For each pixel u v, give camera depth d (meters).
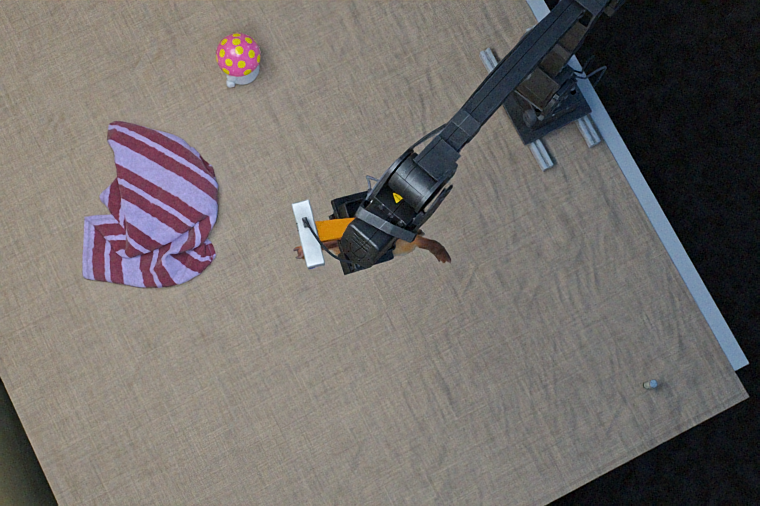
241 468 2.067
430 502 2.059
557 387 2.095
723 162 3.080
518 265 2.133
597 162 2.168
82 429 2.078
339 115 2.181
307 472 2.067
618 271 2.132
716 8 3.155
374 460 2.071
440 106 2.185
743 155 3.084
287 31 2.210
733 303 3.015
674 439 2.954
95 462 2.068
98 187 2.155
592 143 2.153
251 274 2.128
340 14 2.216
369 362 2.101
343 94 2.188
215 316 2.114
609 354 2.106
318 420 2.083
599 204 2.154
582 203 2.154
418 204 1.543
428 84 2.193
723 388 2.096
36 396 2.088
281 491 2.061
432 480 2.065
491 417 2.085
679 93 3.113
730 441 2.954
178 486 2.062
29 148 2.167
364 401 2.089
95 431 2.078
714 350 2.108
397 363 2.101
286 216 2.147
